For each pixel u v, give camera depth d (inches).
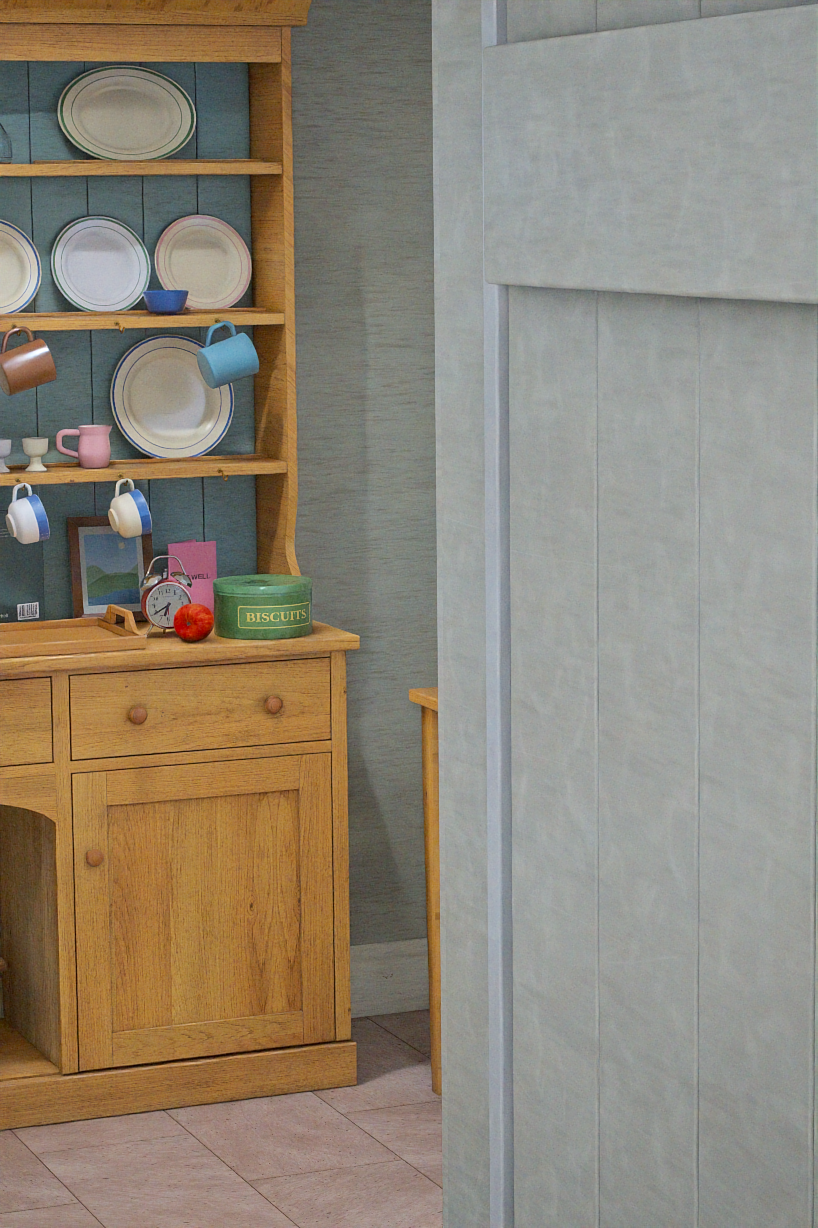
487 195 61.90
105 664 223.14
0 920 241.43
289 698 229.96
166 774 226.97
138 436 238.99
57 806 224.05
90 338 238.90
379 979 255.34
